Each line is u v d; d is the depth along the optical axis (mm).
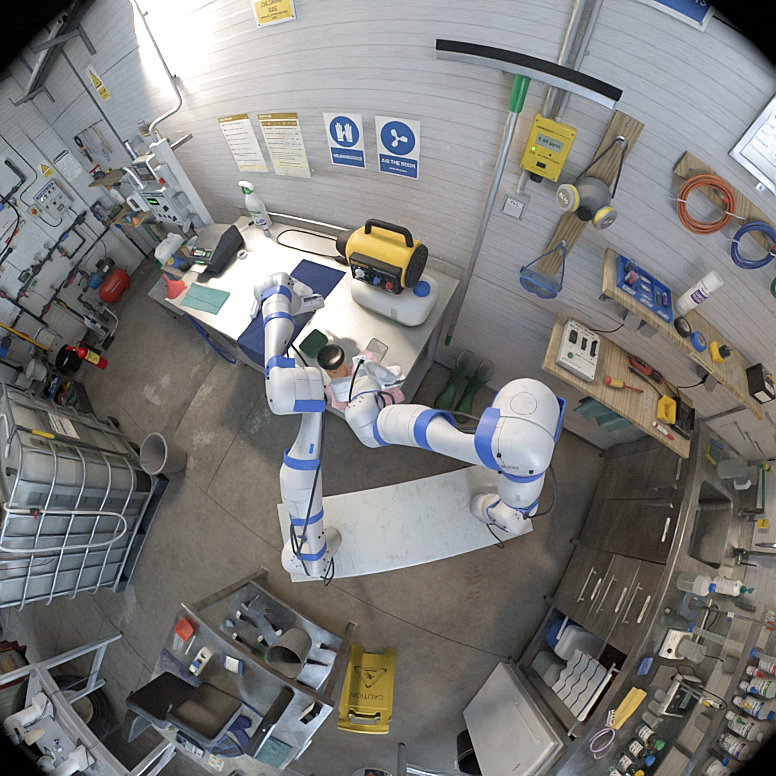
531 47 265
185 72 479
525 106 399
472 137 541
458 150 597
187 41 357
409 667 1298
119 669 1119
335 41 373
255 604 1230
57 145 876
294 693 663
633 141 321
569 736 529
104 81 460
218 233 1042
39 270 1285
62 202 1178
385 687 995
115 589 1280
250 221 1250
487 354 1495
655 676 501
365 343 984
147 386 1931
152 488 1516
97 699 877
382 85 478
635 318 680
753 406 444
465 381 1869
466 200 747
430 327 998
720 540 681
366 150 712
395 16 287
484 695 1104
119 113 667
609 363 870
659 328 535
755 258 301
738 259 330
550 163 474
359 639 1370
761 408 440
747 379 470
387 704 876
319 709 626
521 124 446
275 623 1197
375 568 856
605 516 1270
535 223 693
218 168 991
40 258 1278
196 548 1541
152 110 658
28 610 1131
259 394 1876
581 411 1021
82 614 1249
